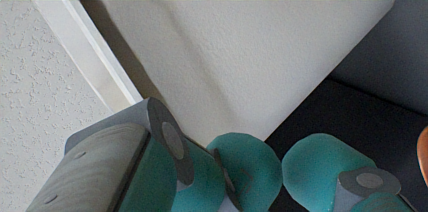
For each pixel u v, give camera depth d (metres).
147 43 0.253
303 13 0.285
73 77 0.567
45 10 0.489
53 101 0.565
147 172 0.095
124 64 0.250
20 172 0.569
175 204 0.120
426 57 0.339
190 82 0.265
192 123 0.270
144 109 0.109
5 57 0.539
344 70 0.454
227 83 0.274
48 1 0.487
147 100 0.111
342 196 0.151
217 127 0.276
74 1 0.223
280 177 0.148
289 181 0.169
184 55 0.261
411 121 0.379
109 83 0.491
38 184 0.578
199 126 0.272
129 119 0.109
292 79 0.290
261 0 0.273
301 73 0.292
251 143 0.146
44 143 0.571
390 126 0.384
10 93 0.549
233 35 0.270
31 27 0.541
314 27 0.289
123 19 0.246
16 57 0.543
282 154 0.410
